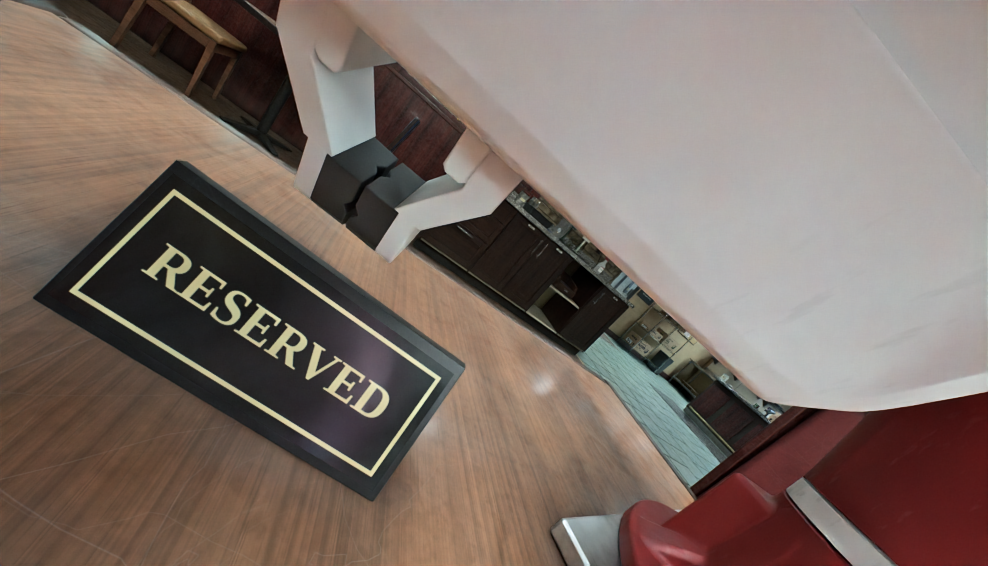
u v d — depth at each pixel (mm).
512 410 256
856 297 51
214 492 96
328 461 122
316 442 121
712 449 5662
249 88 2918
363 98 81
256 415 116
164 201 113
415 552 122
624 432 404
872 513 142
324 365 123
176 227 113
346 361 125
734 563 168
